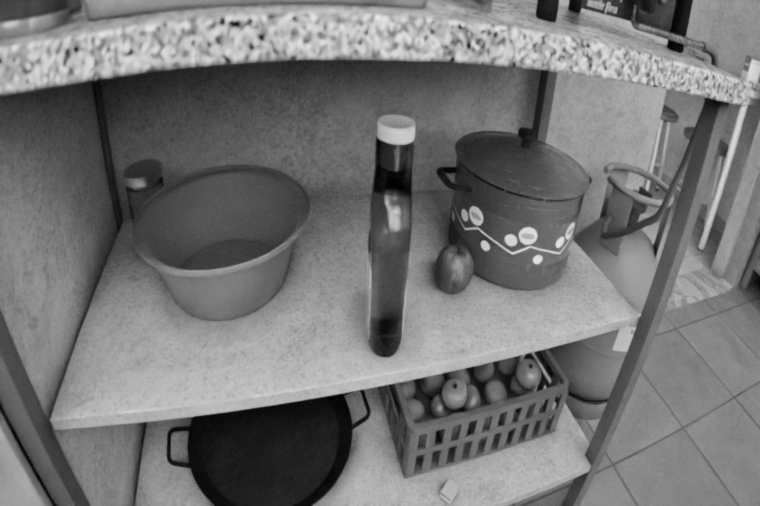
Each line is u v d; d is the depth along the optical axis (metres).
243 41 0.304
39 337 0.456
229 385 0.536
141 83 0.731
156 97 0.753
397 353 0.609
